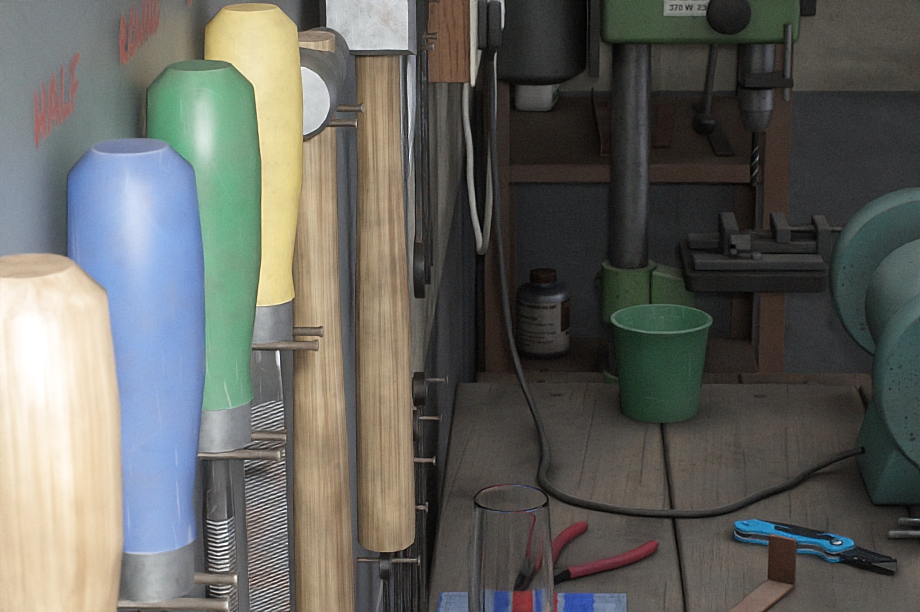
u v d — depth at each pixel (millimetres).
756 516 2055
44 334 384
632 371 2299
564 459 2206
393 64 1010
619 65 2649
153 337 488
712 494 2110
